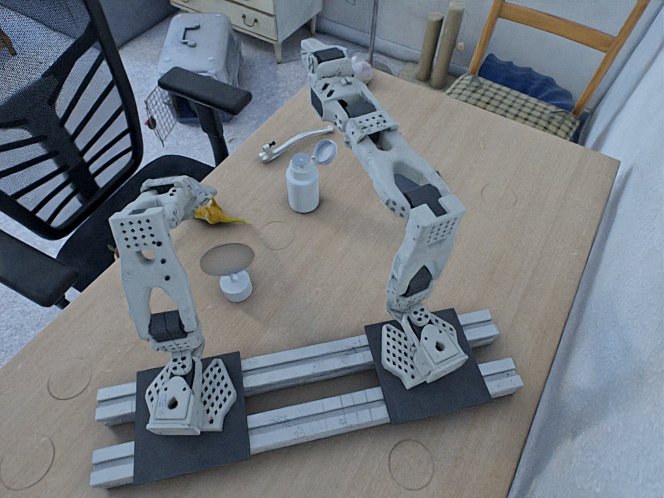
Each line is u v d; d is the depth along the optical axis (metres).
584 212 0.775
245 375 0.570
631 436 0.380
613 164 0.844
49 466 0.536
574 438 0.485
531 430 0.631
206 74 1.766
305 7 2.189
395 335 0.571
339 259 0.713
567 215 0.771
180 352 0.496
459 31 2.042
